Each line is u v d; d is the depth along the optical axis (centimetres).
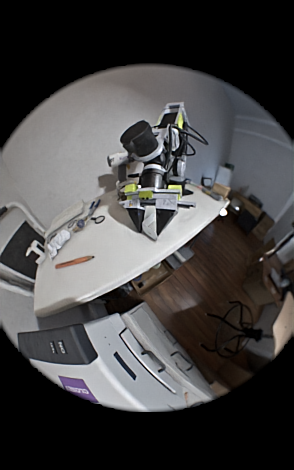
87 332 5.2
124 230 23.4
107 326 9.8
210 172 100.5
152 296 69.2
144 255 18.1
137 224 20.5
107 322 10.9
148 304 64.1
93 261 17.2
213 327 37.7
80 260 16.4
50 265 15.2
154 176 14.4
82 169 31.1
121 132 25.4
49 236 25.3
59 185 27.0
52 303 8.2
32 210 18.9
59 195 30.6
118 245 20.1
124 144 7.8
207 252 95.3
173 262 91.1
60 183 26.7
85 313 34.8
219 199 36.1
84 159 27.4
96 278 14.6
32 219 18.0
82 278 14.3
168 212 15.2
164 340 21.5
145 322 24.2
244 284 52.5
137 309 29.2
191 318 50.4
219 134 40.7
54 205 31.3
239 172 94.7
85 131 14.1
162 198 14.9
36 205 20.2
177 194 14.3
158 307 61.8
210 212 28.5
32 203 17.1
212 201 35.9
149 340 13.7
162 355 9.4
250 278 48.1
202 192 44.4
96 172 38.3
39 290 8.6
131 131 6.7
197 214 27.3
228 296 54.5
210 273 77.2
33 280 10.7
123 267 16.4
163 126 10.4
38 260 13.8
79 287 12.8
